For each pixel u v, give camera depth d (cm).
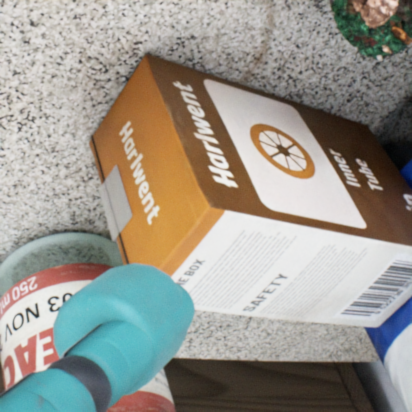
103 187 23.2
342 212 21.3
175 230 19.1
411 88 27.6
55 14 22.0
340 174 23.3
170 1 22.6
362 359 41.7
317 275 21.1
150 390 23.1
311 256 20.4
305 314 22.6
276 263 20.2
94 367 11.9
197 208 18.6
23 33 22.2
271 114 24.4
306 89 26.3
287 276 20.8
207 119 21.9
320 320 23.1
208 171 19.6
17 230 27.5
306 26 24.4
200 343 35.8
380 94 27.4
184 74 23.6
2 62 22.7
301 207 20.4
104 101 24.5
